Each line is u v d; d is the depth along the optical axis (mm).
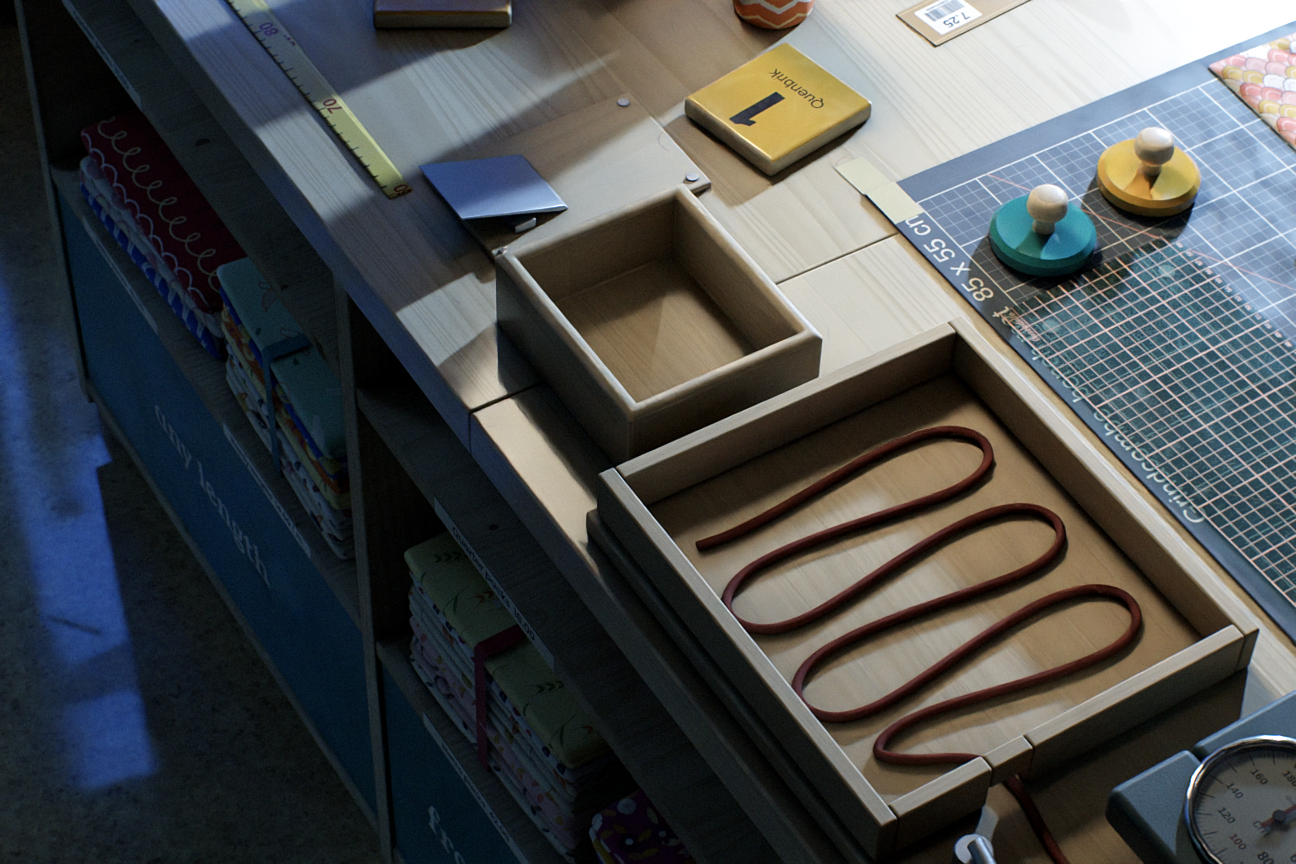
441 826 2342
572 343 1714
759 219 1882
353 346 2038
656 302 1814
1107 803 1479
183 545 2873
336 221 1870
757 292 1758
